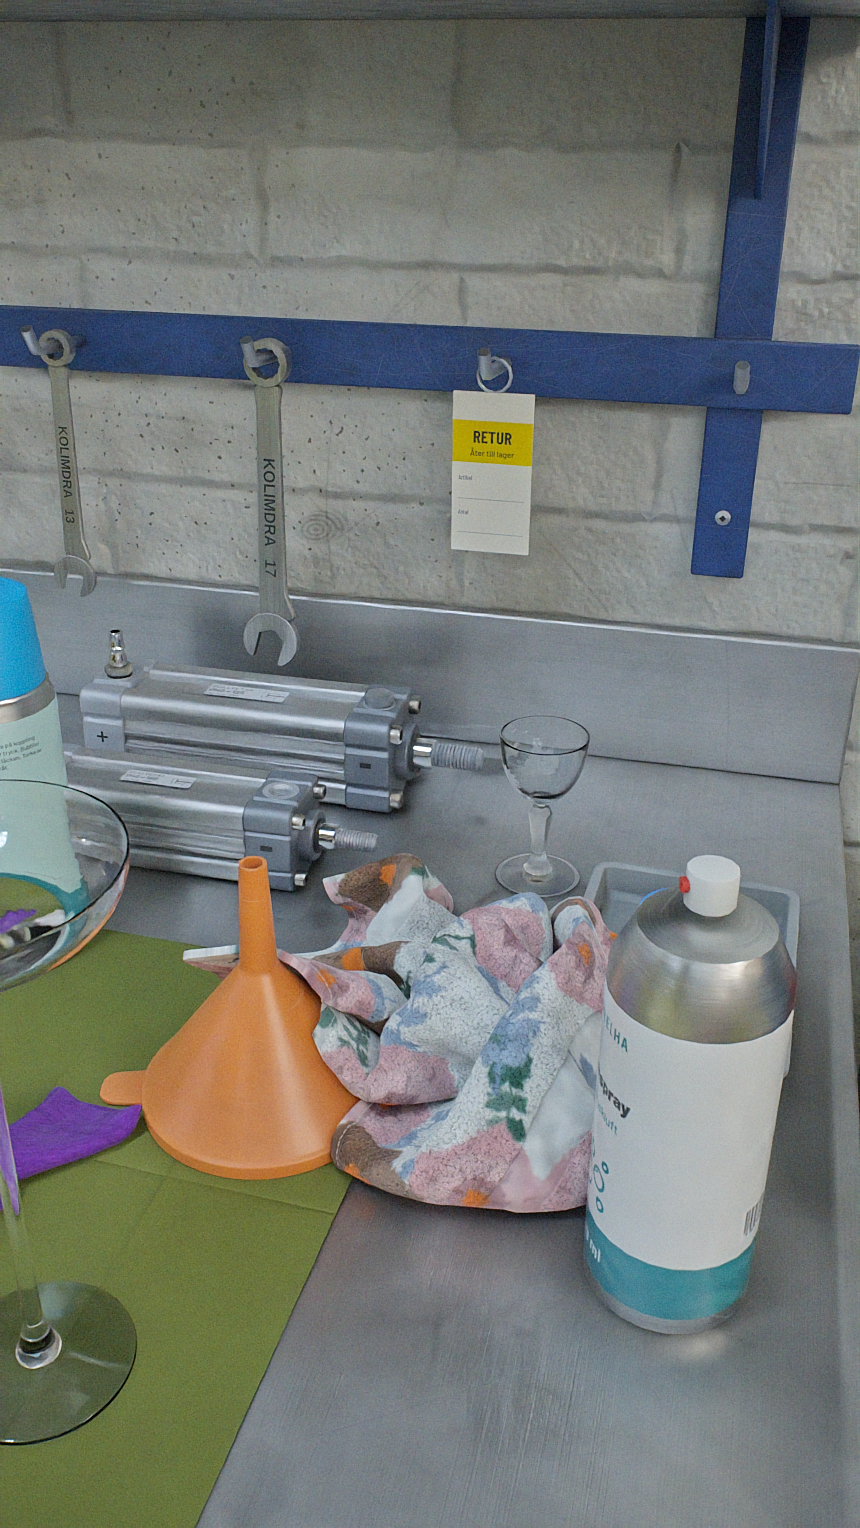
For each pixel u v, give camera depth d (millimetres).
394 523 910
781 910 740
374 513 910
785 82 723
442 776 905
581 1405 473
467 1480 447
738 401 795
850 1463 453
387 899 674
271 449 842
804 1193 564
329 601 931
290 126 812
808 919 751
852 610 858
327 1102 580
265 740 858
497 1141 540
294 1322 504
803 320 788
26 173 866
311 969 587
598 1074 483
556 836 833
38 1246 535
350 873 688
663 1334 500
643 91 756
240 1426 465
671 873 753
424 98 786
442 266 826
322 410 887
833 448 816
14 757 643
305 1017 586
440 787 891
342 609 931
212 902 763
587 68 758
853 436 810
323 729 838
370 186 816
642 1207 473
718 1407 472
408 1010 589
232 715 851
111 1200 557
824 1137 595
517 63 766
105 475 948
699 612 884
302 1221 548
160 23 805
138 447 932
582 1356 491
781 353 777
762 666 873
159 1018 667
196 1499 440
